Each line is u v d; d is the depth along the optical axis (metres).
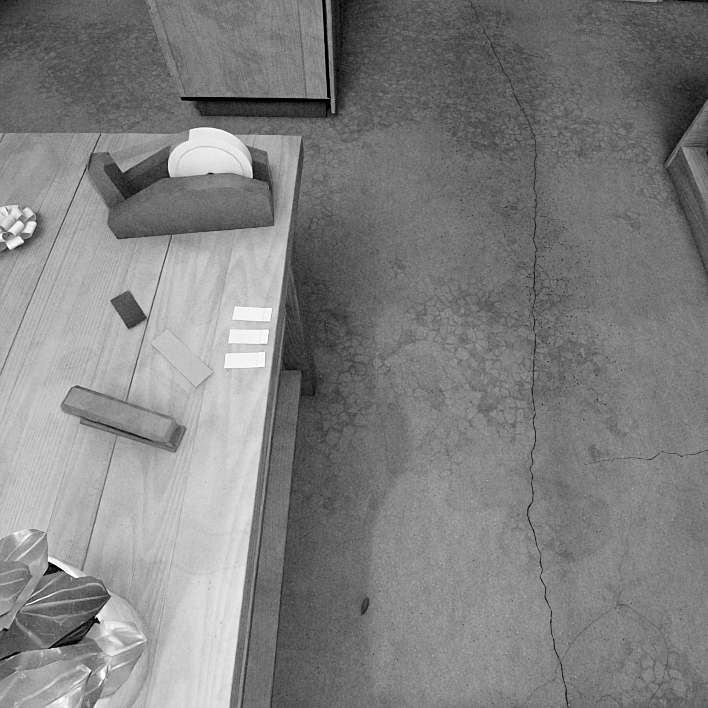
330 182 1.720
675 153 1.697
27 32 2.186
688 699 1.011
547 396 1.340
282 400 1.161
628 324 1.448
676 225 1.630
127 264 0.601
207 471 0.482
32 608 0.273
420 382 1.360
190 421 0.506
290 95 1.781
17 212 0.608
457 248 1.581
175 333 0.555
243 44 1.620
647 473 1.240
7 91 1.980
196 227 0.617
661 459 1.256
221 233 0.624
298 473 1.243
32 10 2.276
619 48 2.113
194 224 0.612
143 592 0.431
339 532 1.176
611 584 1.119
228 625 0.419
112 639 0.295
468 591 1.115
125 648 0.299
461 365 1.384
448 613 1.094
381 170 1.748
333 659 1.052
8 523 0.457
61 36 2.166
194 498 0.469
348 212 1.654
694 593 1.108
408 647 1.063
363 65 2.043
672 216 1.649
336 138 1.828
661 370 1.376
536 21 2.208
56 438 0.497
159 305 0.573
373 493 1.219
